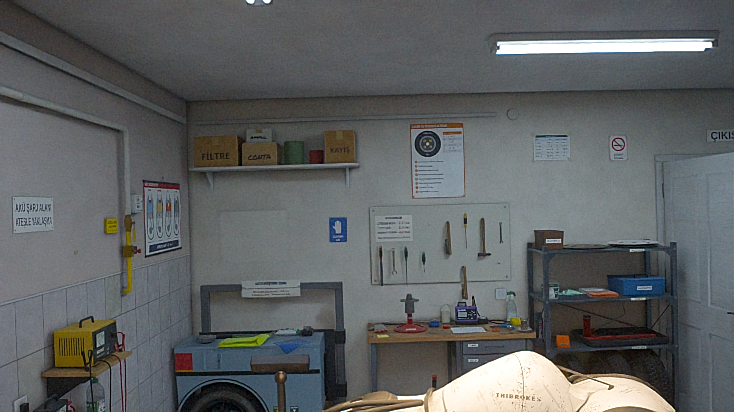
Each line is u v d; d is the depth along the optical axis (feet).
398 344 14.971
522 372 1.786
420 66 11.954
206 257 14.975
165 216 13.162
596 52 11.116
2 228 7.219
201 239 14.977
